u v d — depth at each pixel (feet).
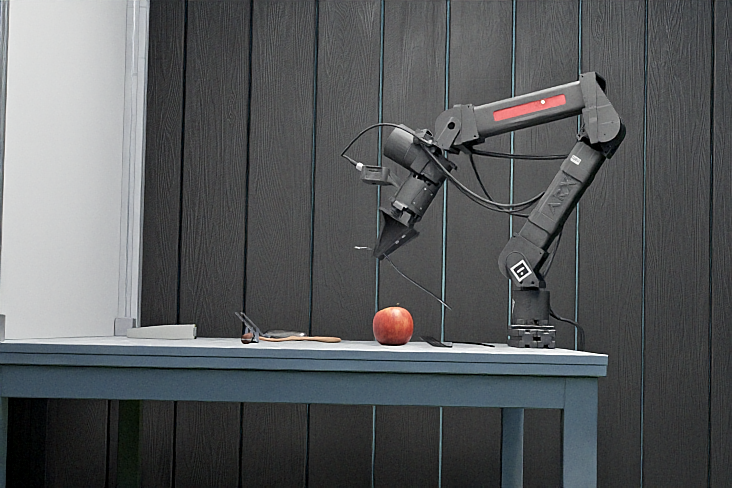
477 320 10.865
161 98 11.002
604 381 10.821
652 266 10.855
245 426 10.858
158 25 11.032
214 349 6.304
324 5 11.012
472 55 10.968
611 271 10.862
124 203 9.982
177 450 10.863
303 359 6.299
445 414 10.834
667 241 10.863
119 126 9.881
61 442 10.884
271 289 10.907
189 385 6.334
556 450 10.803
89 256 8.993
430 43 10.980
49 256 7.952
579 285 10.863
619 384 10.817
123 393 6.337
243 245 10.936
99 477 10.864
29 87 7.449
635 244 10.868
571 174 8.174
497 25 10.976
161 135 10.988
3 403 6.399
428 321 10.873
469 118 8.334
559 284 10.866
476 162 10.926
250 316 10.900
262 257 10.921
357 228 10.919
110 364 6.312
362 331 10.879
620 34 10.952
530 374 6.280
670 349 10.821
